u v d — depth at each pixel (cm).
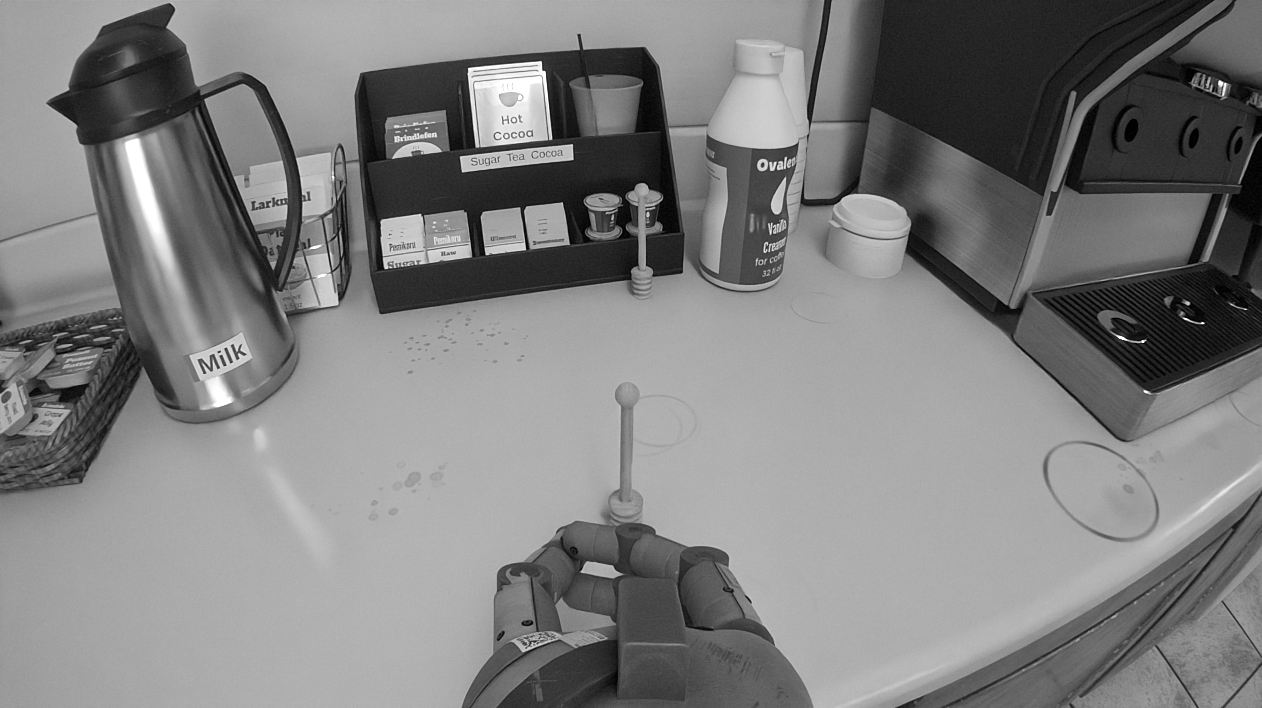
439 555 34.6
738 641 14.6
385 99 58.5
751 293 58.8
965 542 34.4
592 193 62.3
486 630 30.7
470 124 62.4
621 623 12.5
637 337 52.9
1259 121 44.8
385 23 56.9
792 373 48.7
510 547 35.3
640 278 56.8
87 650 26.2
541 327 54.2
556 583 21.8
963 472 39.2
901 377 48.0
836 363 49.7
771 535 35.8
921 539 34.9
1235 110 43.1
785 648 29.6
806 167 76.3
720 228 56.0
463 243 57.9
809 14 66.7
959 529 35.3
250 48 54.1
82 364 43.4
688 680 12.4
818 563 34.0
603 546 23.2
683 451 41.8
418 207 58.5
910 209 63.6
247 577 32.3
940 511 36.6
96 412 39.1
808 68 70.7
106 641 27.0
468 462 40.9
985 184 51.7
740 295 58.5
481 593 32.6
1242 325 45.3
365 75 56.6
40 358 41.2
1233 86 43.5
